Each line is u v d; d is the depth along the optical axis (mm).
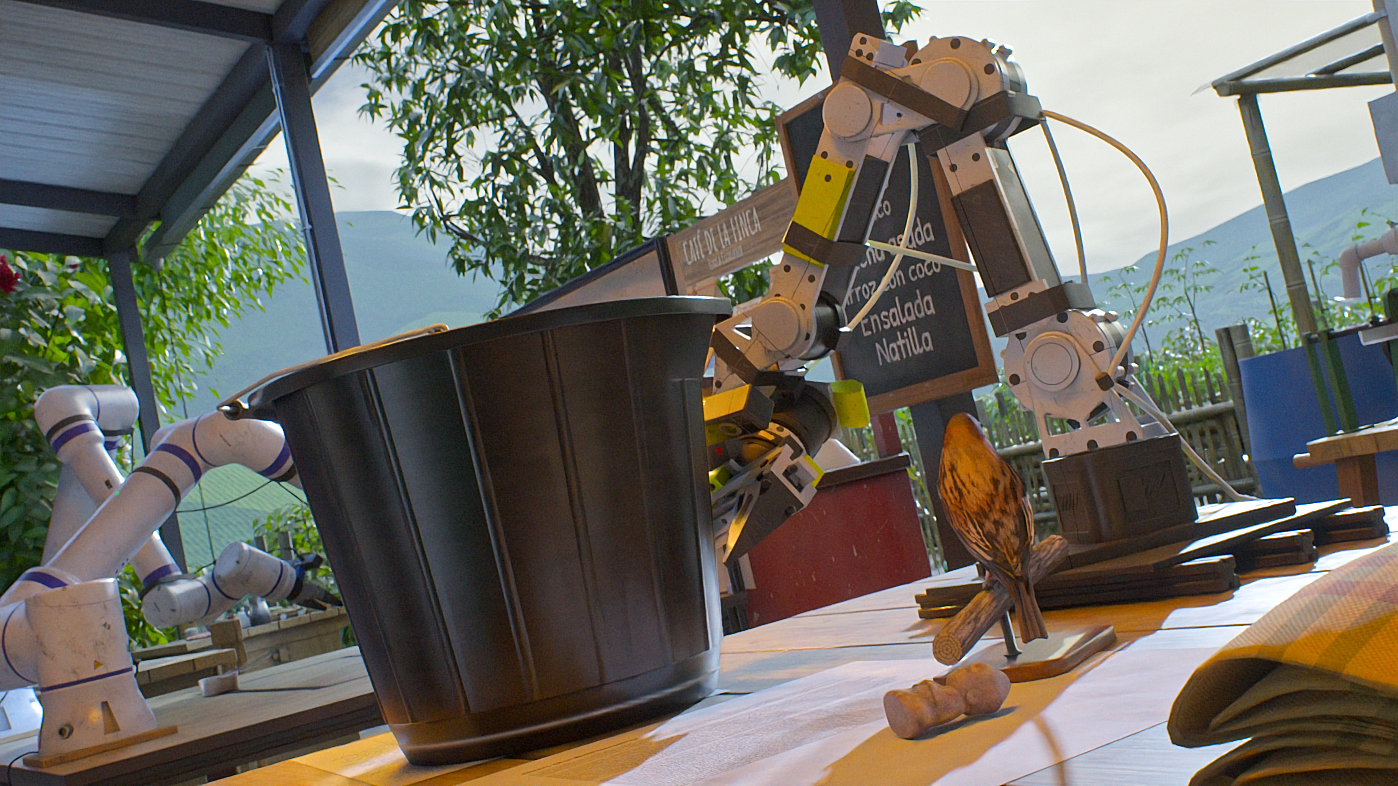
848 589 3498
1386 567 509
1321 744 470
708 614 1070
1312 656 467
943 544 3336
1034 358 1183
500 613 986
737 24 11447
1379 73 7587
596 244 12319
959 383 3081
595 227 13135
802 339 1287
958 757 674
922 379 3298
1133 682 759
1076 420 1185
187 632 8572
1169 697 701
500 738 995
